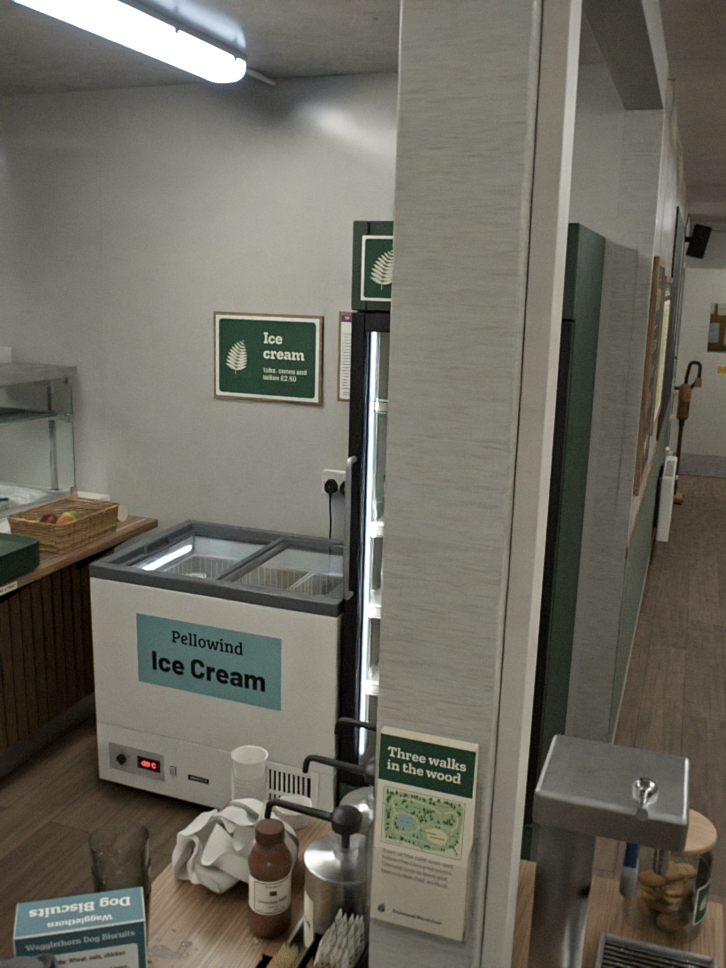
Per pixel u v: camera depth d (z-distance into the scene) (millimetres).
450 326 819
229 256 3310
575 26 787
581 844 1065
